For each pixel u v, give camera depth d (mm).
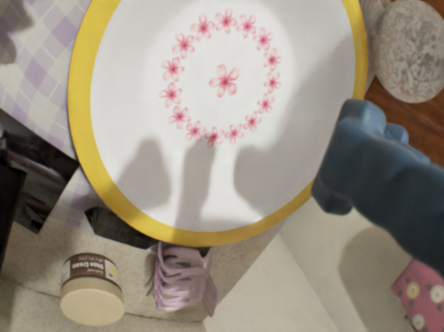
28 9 168
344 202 96
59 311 263
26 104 192
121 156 187
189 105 220
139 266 288
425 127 499
